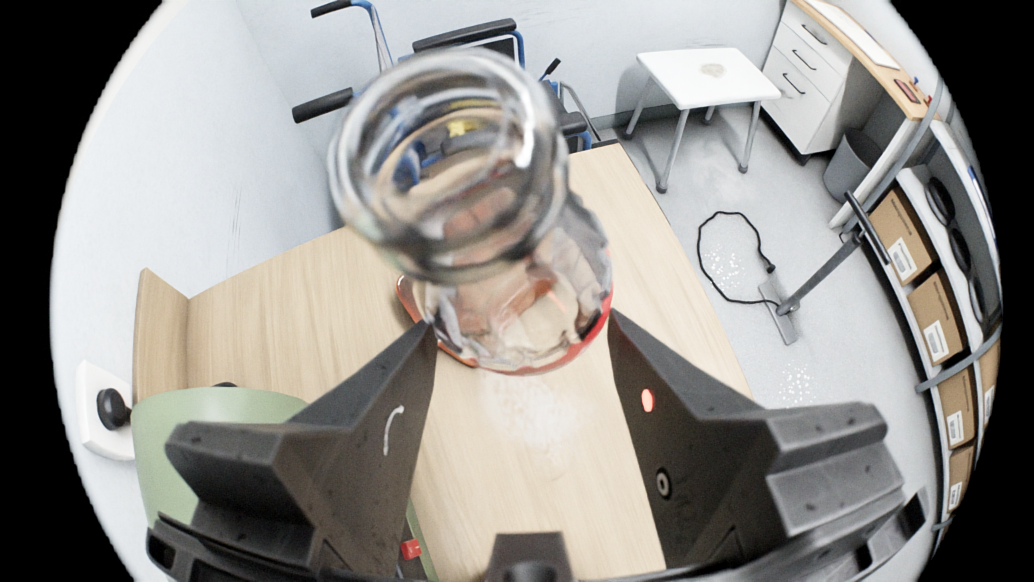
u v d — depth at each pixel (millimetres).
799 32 1139
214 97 601
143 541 211
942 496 919
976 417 725
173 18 354
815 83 1218
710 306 411
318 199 1226
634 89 1520
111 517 168
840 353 1264
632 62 1381
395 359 98
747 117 1724
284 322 428
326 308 432
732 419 61
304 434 57
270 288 446
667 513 87
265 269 457
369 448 79
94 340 244
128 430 243
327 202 1318
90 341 236
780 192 1543
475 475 361
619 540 331
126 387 260
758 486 52
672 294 418
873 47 898
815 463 50
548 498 350
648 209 458
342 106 552
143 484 139
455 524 344
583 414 378
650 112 1663
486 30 925
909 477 1025
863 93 1145
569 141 827
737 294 1377
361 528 73
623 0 1103
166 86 410
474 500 352
